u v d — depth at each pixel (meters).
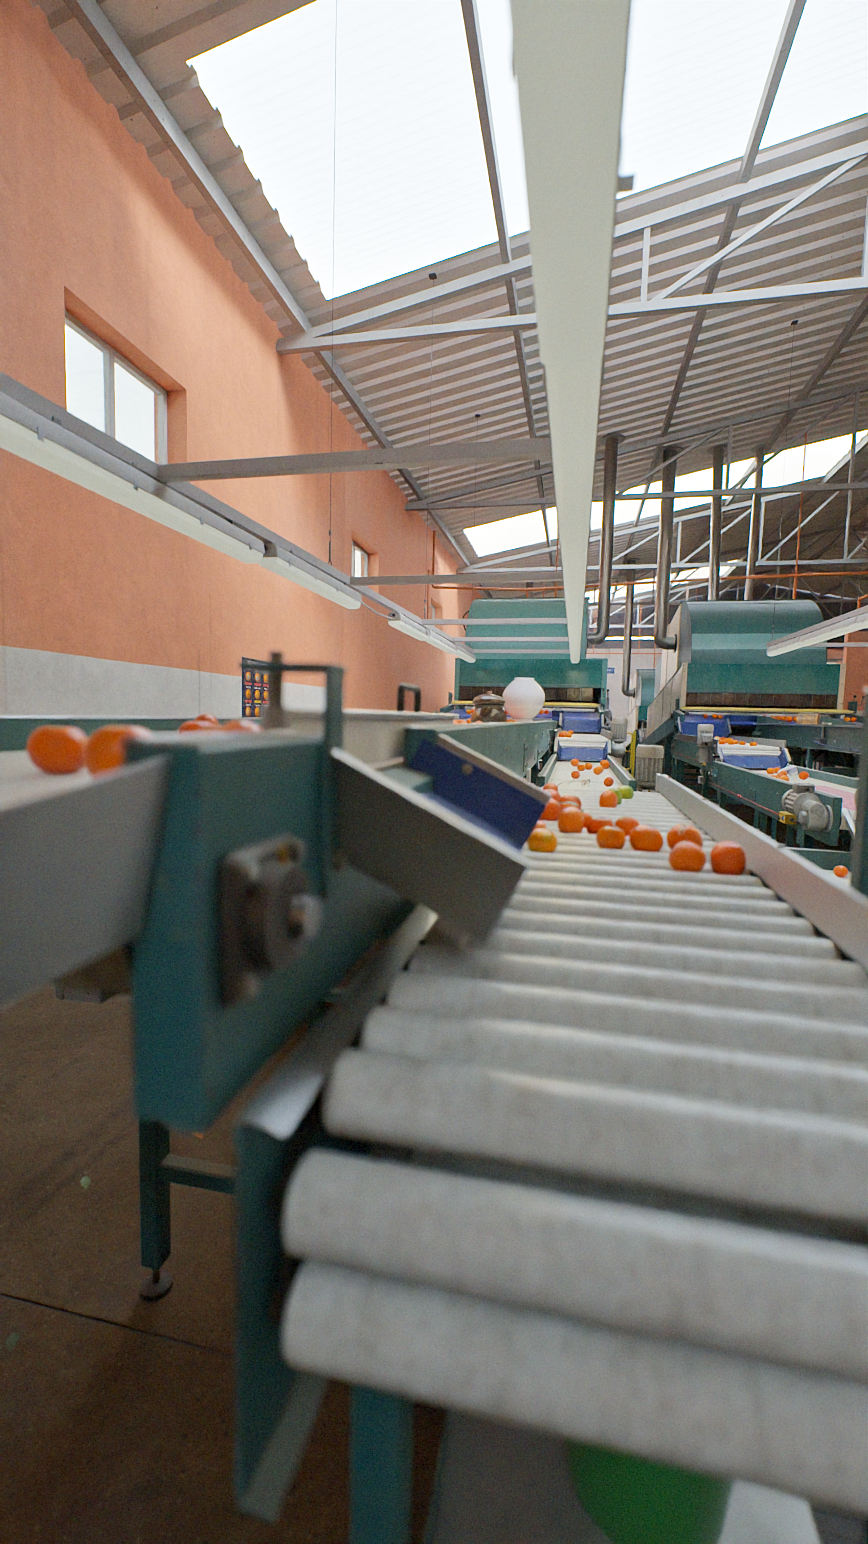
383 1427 0.591
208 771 0.367
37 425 1.491
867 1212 0.371
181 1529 1.058
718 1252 0.346
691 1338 0.339
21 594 3.155
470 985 0.592
